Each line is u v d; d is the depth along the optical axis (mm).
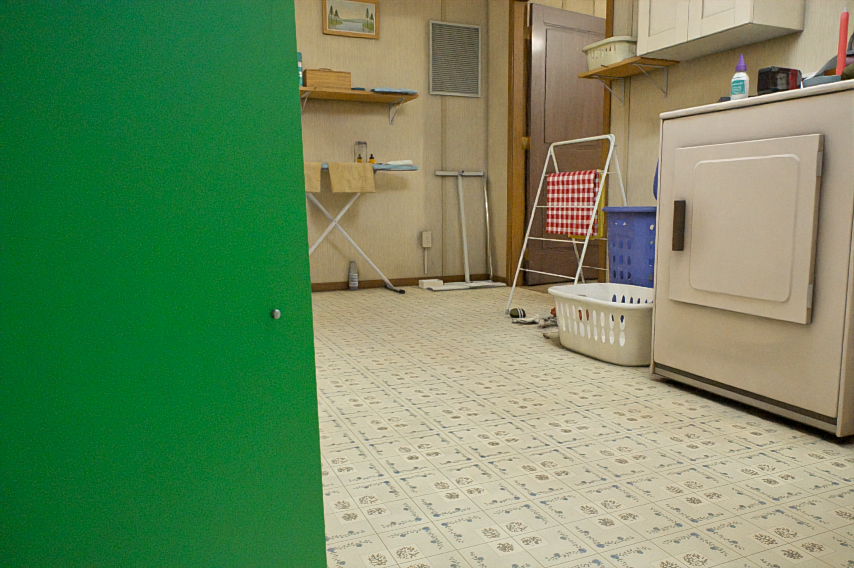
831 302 1646
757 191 1796
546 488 1422
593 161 5038
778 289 1753
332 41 4437
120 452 319
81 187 298
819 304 1676
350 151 4577
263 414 410
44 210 283
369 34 4514
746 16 2460
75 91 294
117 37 313
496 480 1464
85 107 299
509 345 2836
